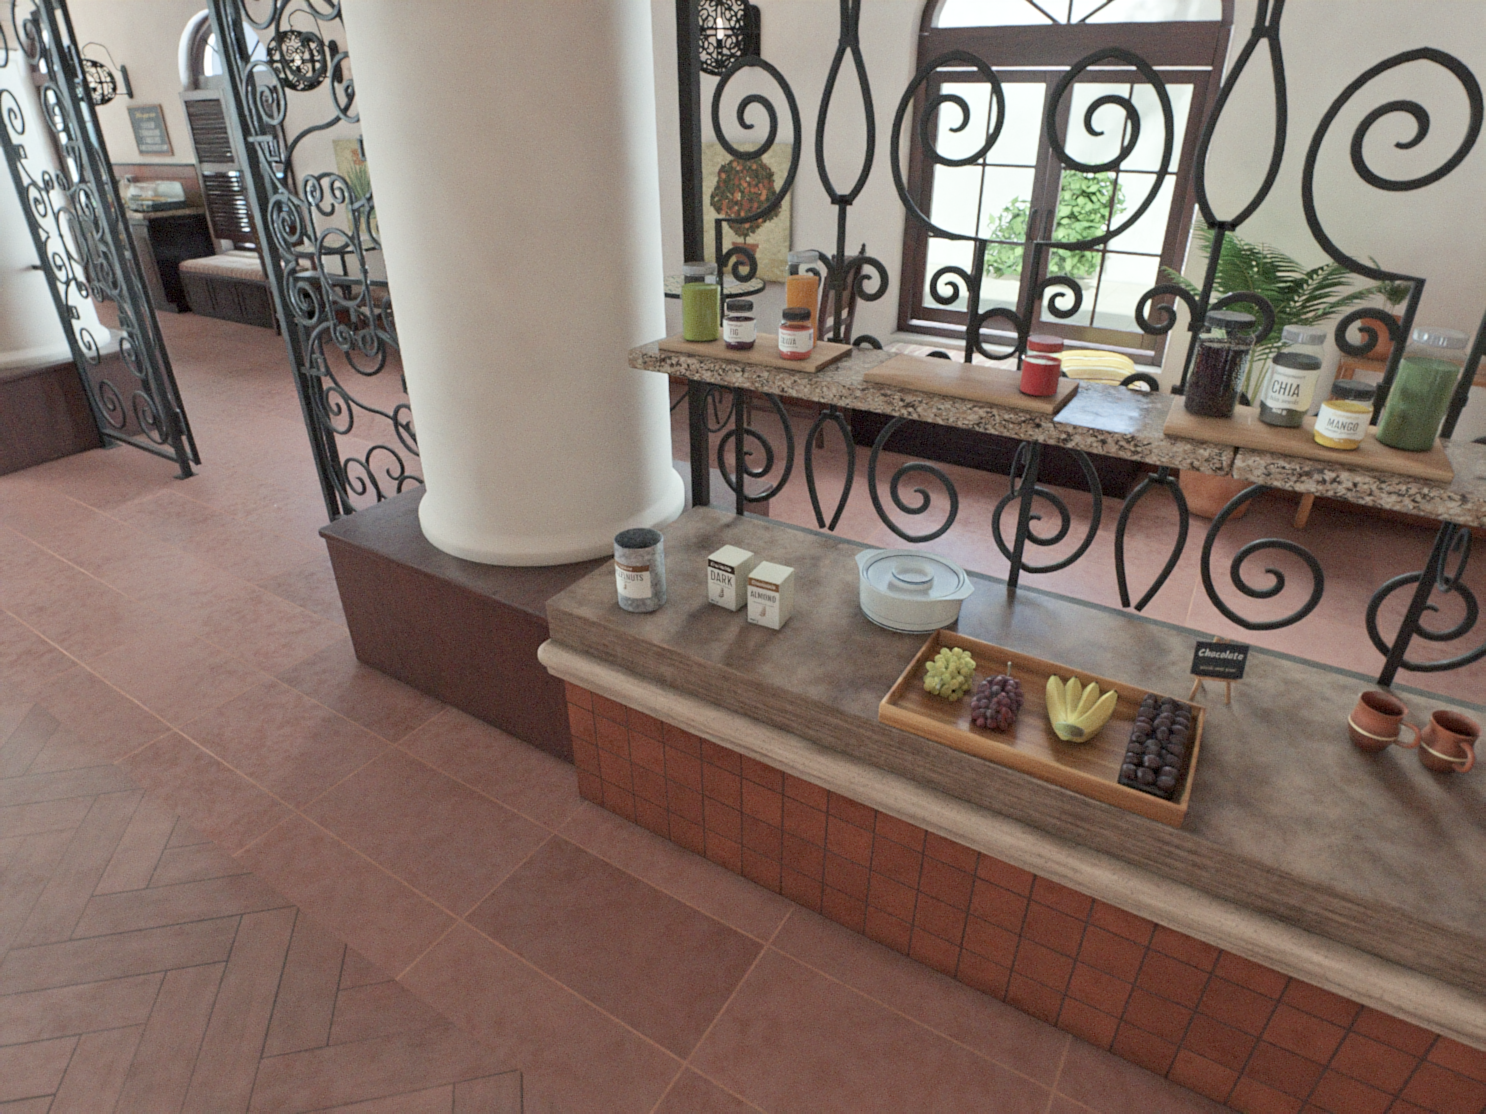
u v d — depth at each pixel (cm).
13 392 415.0
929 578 182.0
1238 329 136.8
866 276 187.5
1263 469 132.3
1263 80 330.3
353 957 178.2
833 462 428.5
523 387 211.8
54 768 228.9
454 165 187.7
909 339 455.9
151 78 724.6
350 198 267.8
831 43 413.8
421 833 209.8
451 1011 167.6
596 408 221.1
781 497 390.5
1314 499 381.2
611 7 186.4
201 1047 159.5
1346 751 145.5
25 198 395.0
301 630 292.0
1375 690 160.9
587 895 193.4
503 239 195.1
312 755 235.1
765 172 456.3
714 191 477.1
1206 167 352.9
